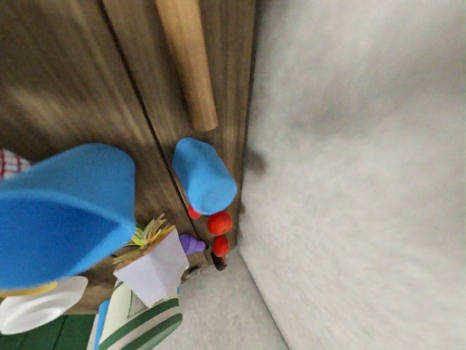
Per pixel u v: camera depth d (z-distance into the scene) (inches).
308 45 3.70
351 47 2.93
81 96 3.44
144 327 6.70
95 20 2.88
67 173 2.19
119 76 3.63
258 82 6.00
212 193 3.75
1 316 4.87
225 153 7.80
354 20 2.74
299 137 4.93
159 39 3.63
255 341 13.73
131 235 2.91
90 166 2.72
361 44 2.77
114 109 3.98
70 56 2.97
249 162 9.15
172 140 5.57
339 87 3.37
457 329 2.67
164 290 5.59
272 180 7.32
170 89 4.48
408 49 2.26
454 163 2.20
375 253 3.75
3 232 2.25
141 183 5.93
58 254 2.75
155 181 6.28
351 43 2.90
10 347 13.97
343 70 3.19
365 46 2.73
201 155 4.62
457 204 2.29
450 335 2.79
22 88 2.84
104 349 6.04
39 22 2.50
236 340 13.76
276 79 5.06
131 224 2.74
